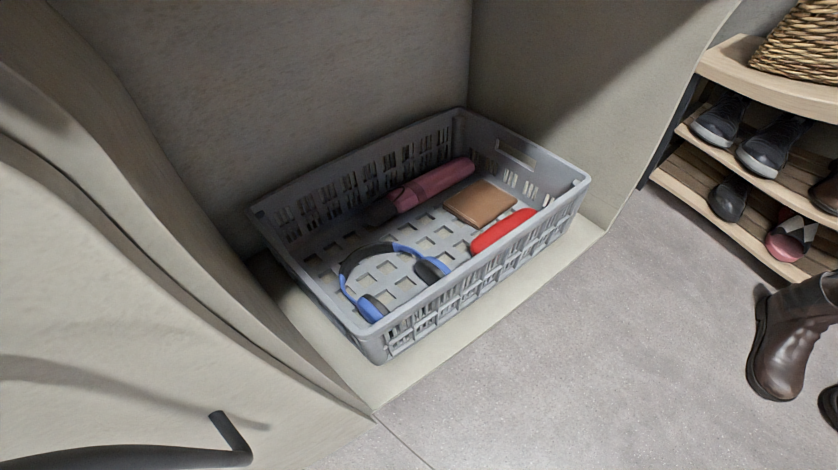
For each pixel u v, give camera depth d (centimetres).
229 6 33.1
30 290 6.4
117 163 8.2
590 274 78.6
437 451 57.9
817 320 54.7
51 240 6.1
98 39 27.7
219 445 20.7
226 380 15.6
